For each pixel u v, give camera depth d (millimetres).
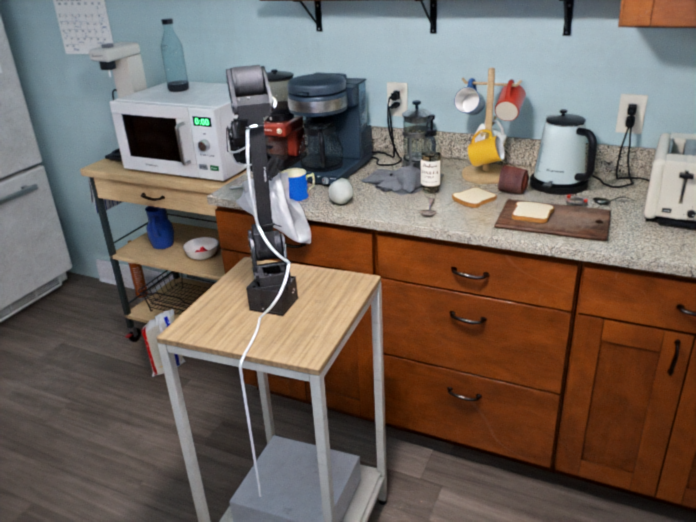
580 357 1815
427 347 2035
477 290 1862
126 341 3002
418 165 2229
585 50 2002
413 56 2245
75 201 3365
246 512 1804
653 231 1724
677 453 1821
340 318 1524
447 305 1930
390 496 2113
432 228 1811
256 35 2471
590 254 1644
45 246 3268
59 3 2808
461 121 2276
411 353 2074
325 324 1504
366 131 2264
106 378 2756
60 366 2851
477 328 1921
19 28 2984
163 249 2790
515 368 1927
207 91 2455
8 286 3107
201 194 2380
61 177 3327
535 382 1919
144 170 2471
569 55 2028
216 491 2168
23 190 3039
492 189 2048
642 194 1953
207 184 2343
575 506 2041
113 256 2761
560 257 1684
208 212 2405
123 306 2889
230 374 2739
